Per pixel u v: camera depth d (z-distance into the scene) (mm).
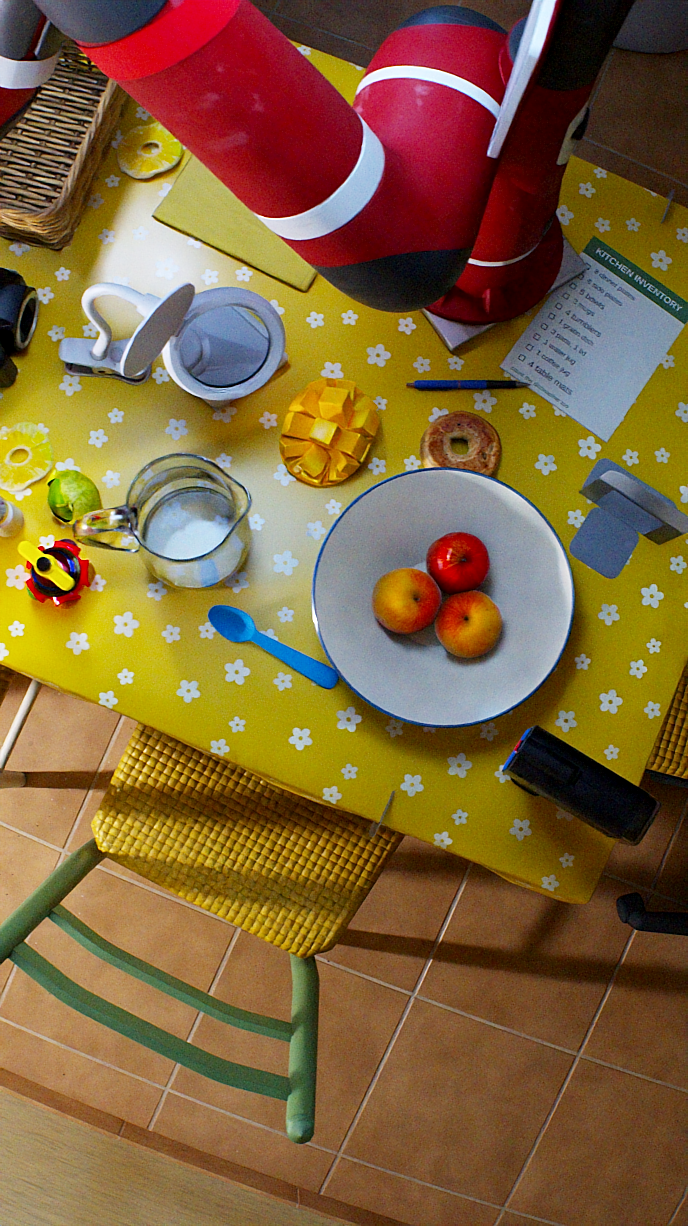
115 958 1197
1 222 1137
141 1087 1842
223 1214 1627
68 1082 1835
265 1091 1040
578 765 978
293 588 1188
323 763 1172
